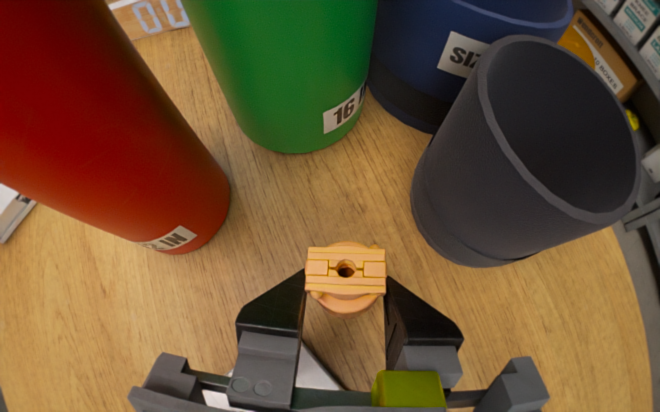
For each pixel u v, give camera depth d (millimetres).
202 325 229
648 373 173
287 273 241
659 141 901
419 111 251
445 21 164
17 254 254
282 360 107
